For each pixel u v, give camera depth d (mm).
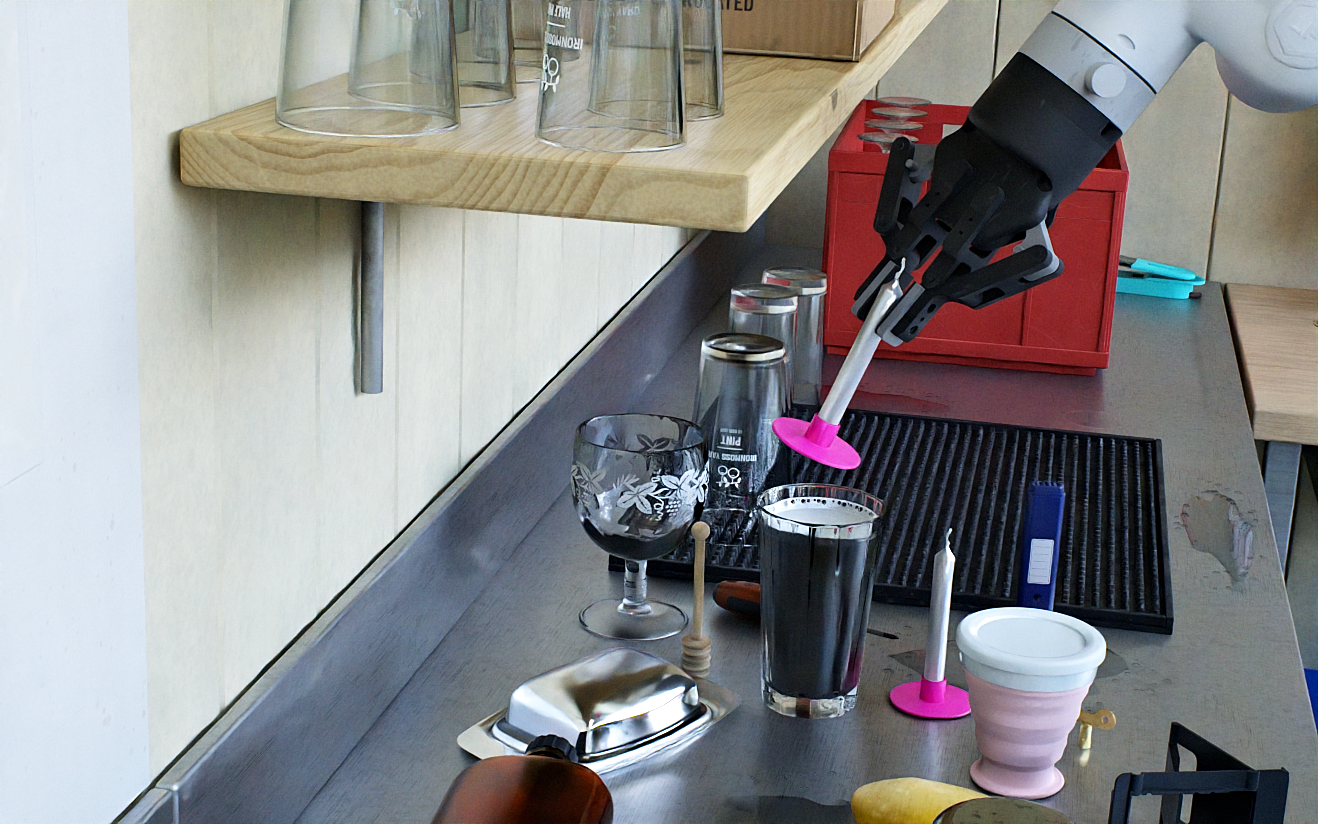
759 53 1333
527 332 1666
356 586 1283
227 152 968
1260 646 1516
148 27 943
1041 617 1293
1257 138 2641
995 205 1163
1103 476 1867
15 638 871
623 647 1361
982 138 1182
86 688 942
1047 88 1140
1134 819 1248
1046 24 1157
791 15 1321
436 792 1240
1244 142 2646
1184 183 2674
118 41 908
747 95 1158
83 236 894
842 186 2190
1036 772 1268
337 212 1209
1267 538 1744
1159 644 1511
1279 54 1103
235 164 969
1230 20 1115
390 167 954
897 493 1770
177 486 1026
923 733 1349
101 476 935
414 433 1398
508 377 1622
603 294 1925
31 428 851
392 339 1332
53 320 875
